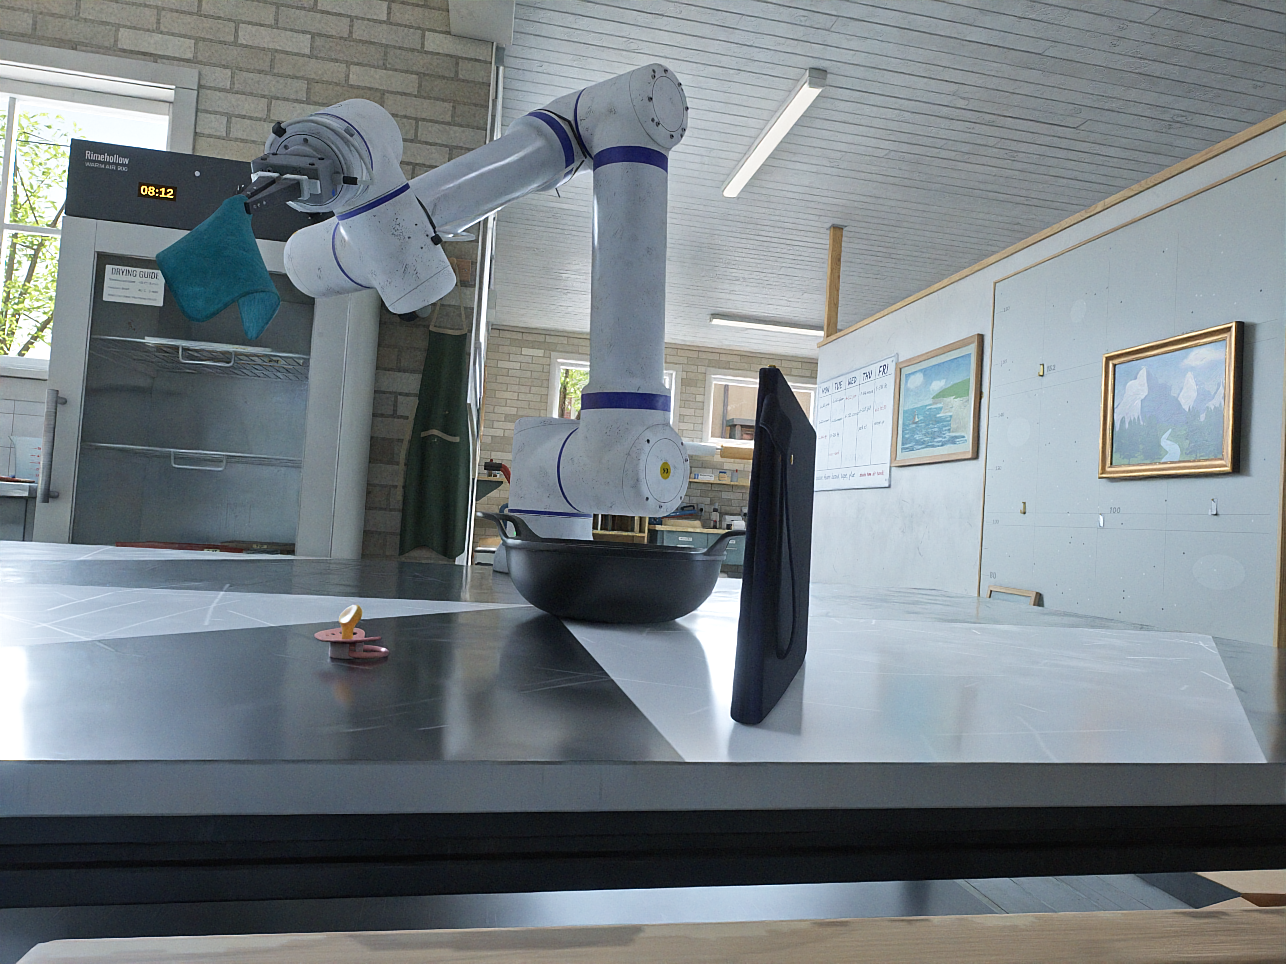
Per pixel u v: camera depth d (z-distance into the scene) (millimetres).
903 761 408
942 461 3534
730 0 2898
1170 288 2373
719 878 396
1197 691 679
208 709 420
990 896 2174
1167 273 2387
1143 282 2474
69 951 105
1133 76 3198
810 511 682
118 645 573
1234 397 2111
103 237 1981
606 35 3156
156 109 2645
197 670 510
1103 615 2536
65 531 1952
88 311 1972
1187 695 657
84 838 339
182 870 347
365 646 610
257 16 2624
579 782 373
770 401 465
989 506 3146
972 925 130
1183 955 124
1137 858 446
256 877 353
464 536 2694
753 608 460
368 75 2685
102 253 1984
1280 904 1452
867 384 4284
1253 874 1554
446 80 2731
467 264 2715
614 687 541
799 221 4926
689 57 3271
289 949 110
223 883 350
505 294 7023
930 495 3624
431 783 359
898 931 126
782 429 459
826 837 418
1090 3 2789
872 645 832
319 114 943
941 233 4963
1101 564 2559
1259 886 1487
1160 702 618
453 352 2695
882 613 1183
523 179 1381
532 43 3242
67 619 668
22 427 2466
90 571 1046
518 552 864
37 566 1064
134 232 1994
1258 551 2046
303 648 608
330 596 946
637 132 1375
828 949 119
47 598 780
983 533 3171
